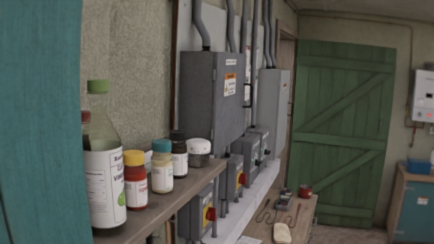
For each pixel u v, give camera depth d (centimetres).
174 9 92.0
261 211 204.2
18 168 28.7
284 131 219.0
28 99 29.0
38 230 31.4
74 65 33.8
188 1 96.5
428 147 319.4
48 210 32.6
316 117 339.3
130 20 74.1
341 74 324.5
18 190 28.9
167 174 64.4
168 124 98.9
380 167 328.0
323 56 327.0
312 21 337.4
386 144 321.7
